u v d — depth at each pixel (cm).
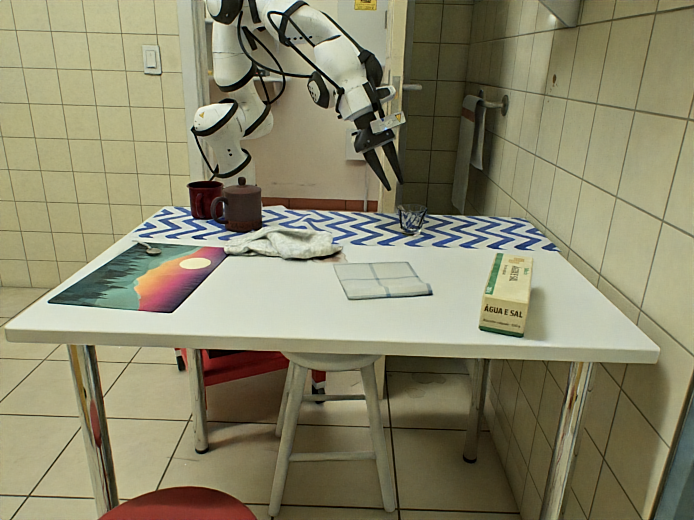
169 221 125.3
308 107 390.1
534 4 139.7
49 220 250.0
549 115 126.4
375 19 355.7
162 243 110.0
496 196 170.4
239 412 174.7
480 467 153.9
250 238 107.1
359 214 135.9
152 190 244.1
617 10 95.0
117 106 231.1
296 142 399.2
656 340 79.7
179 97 229.3
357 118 116.0
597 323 81.5
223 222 117.7
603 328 80.0
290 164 405.2
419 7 215.3
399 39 142.0
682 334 73.6
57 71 226.3
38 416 169.8
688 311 72.4
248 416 172.9
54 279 260.8
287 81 383.9
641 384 83.4
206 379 157.5
